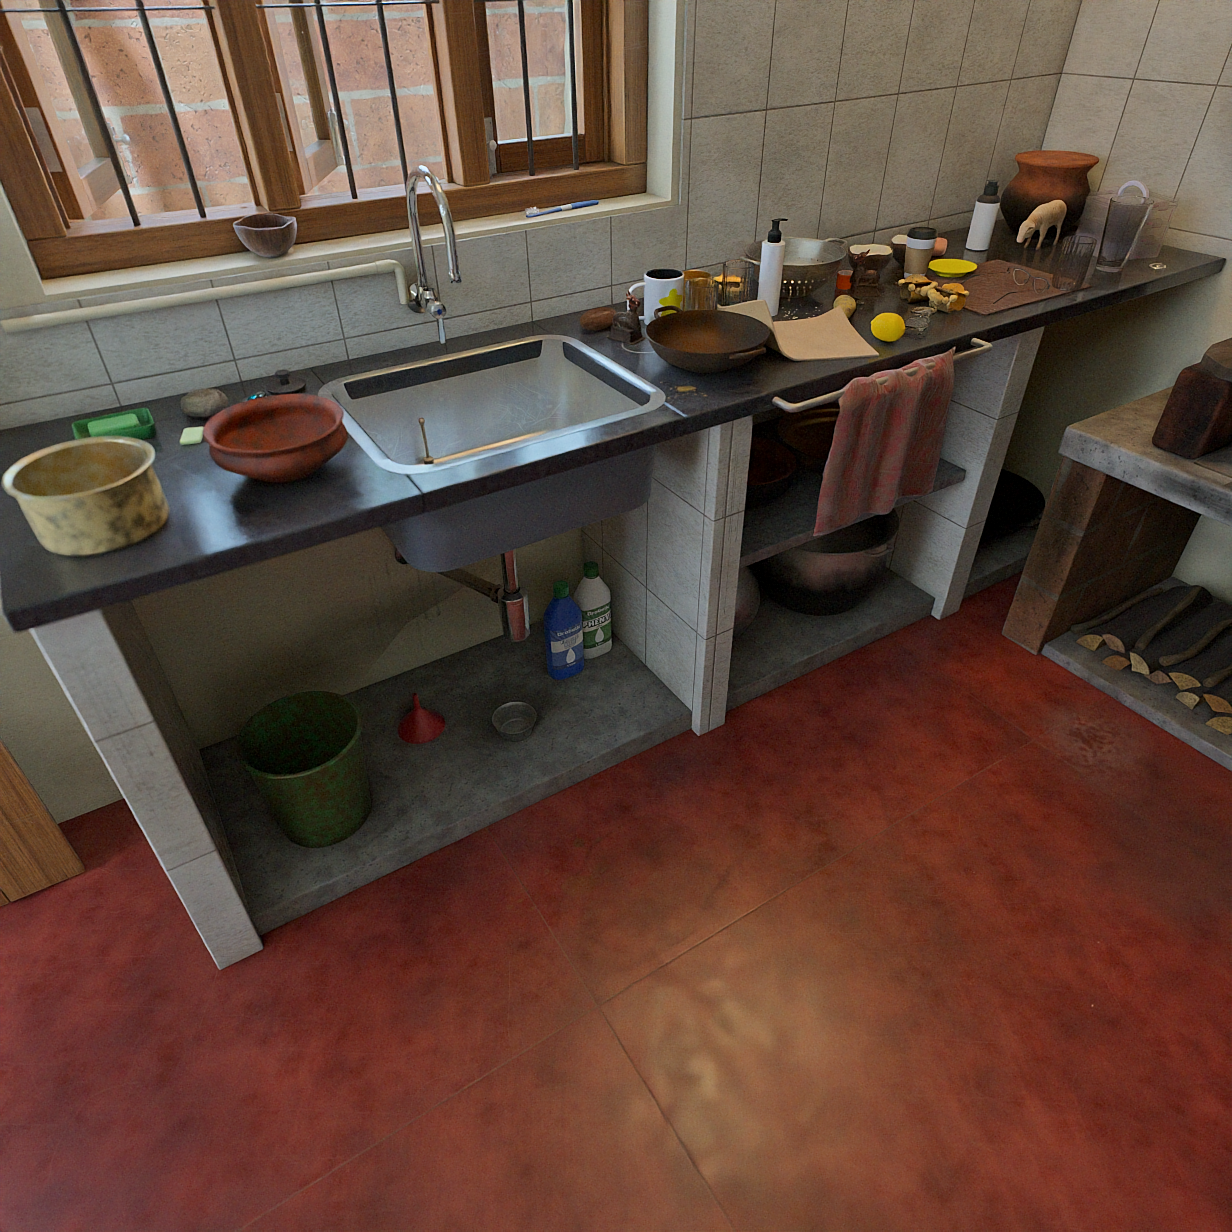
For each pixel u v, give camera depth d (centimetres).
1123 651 212.0
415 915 164.5
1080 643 220.9
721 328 164.9
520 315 178.4
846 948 158.0
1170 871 170.9
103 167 159.8
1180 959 156.1
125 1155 132.7
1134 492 203.1
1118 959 156.1
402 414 163.6
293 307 153.9
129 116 233.6
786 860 173.5
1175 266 203.9
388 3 147.9
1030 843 176.3
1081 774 191.0
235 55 139.3
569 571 225.0
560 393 177.2
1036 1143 132.4
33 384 139.2
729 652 190.2
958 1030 146.0
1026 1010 148.7
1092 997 150.5
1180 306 220.8
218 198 253.7
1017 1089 138.6
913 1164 130.2
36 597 103.0
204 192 251.2
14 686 163.6
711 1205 126.2
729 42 172.3
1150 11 205.2
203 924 148.2
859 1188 127.7
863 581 218.1
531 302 178.2
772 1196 127.0
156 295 141.8
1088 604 223.8
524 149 178.2
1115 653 213.8
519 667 212.9
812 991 151.6
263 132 146.5
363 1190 128.3
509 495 138.9
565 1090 138.9
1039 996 150.7
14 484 108.6
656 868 172.3
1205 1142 132.6
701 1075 140.5
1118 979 153.1
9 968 157.5
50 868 167.9
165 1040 146.4
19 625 102.4
